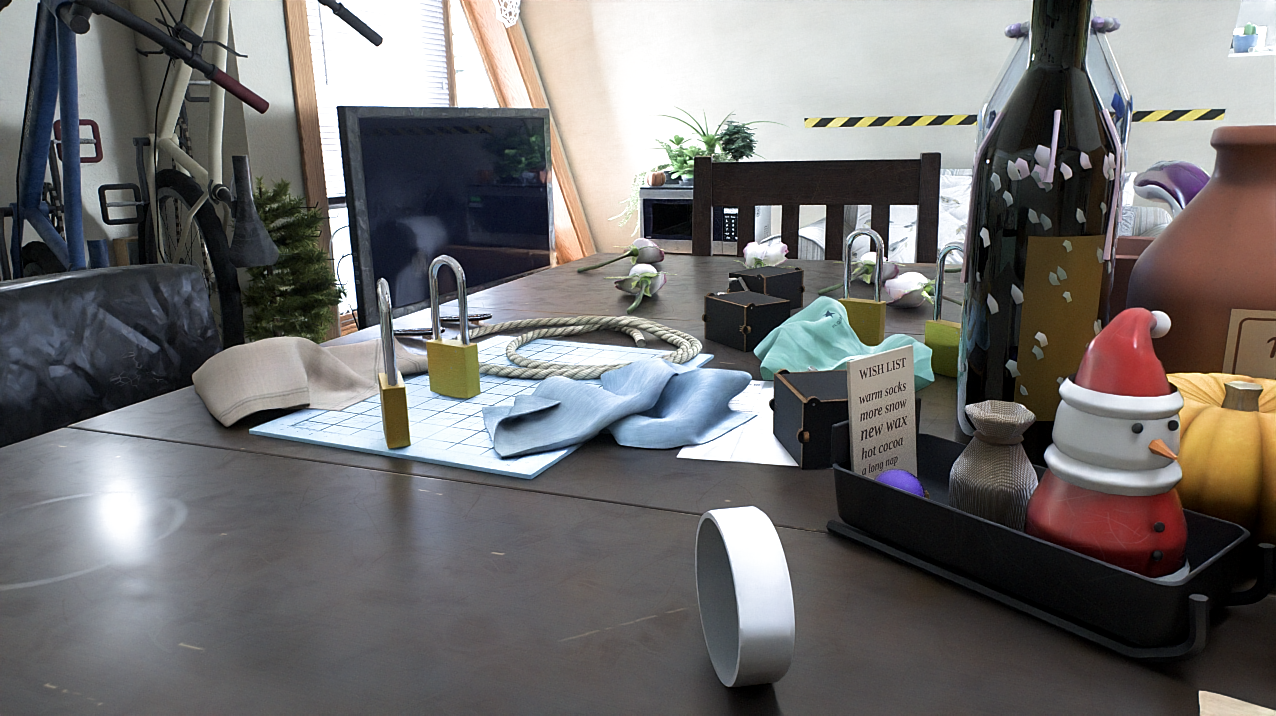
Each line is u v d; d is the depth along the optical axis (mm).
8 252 2669
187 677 341
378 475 534
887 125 4124
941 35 3752
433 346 674
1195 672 332
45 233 2206
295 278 2460
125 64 2957
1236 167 515
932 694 321
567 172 4864
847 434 438
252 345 648
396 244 3099
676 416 583
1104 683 326
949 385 691
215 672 343
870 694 322
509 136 3637
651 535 449
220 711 320
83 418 986
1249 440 394
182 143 2677
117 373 1026
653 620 372
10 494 519
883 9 3751
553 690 327
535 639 360
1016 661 340
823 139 4285
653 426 568
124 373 1033
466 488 512
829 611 376
